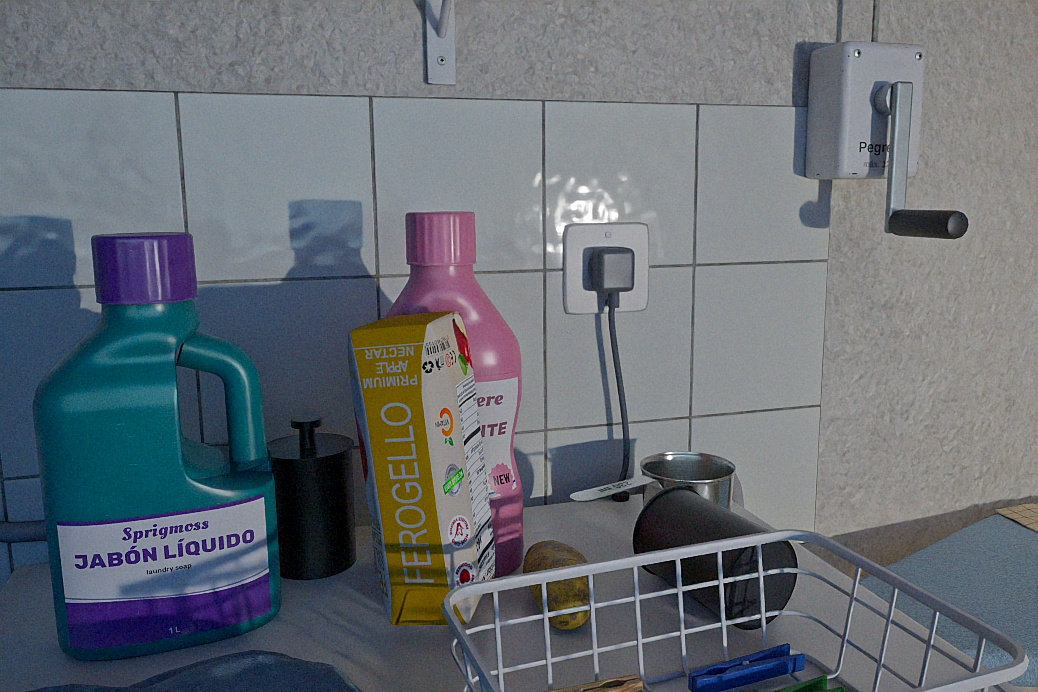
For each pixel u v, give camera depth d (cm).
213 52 67.5
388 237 73.3
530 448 80.2
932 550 84.5
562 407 80.5
